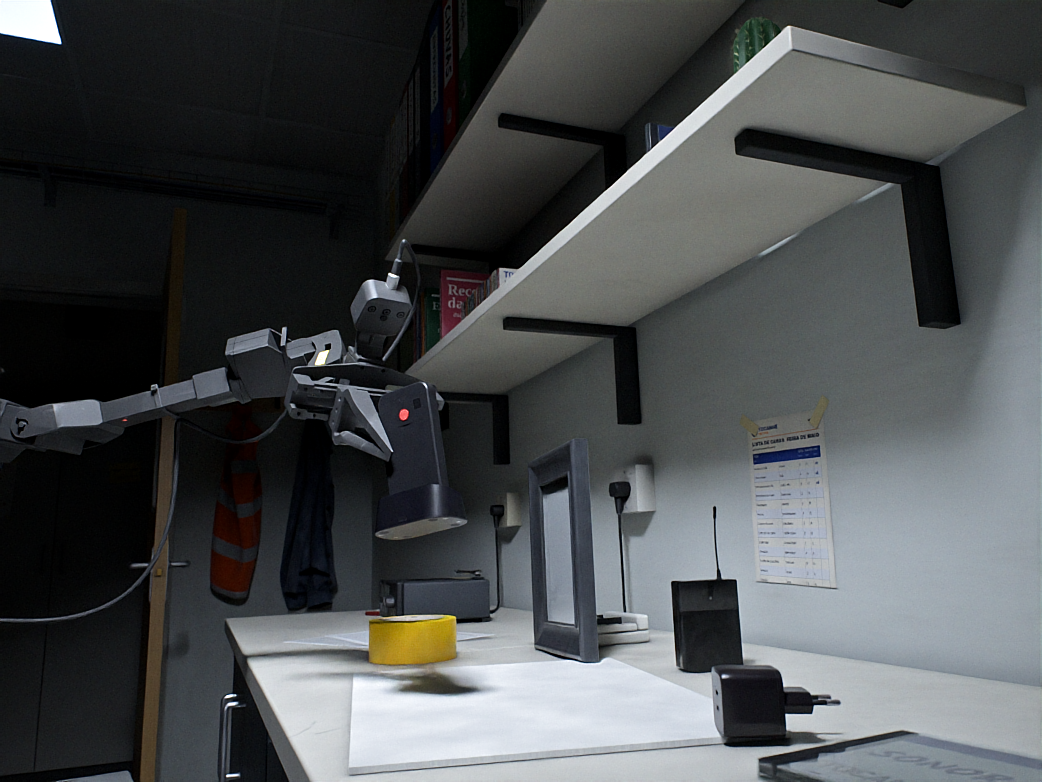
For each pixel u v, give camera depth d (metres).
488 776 0.464
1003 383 0.758
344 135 3.350
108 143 3.352
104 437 0.871
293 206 3.592
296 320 3.500
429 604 1.460
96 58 2.796
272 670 0.936
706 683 0.755
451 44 1.569
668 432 1.295
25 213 3.186
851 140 0.775
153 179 3.210
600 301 1.253
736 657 0.828
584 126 1.441
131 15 2.582
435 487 0.669
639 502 1.310
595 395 1.542
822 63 0.649
